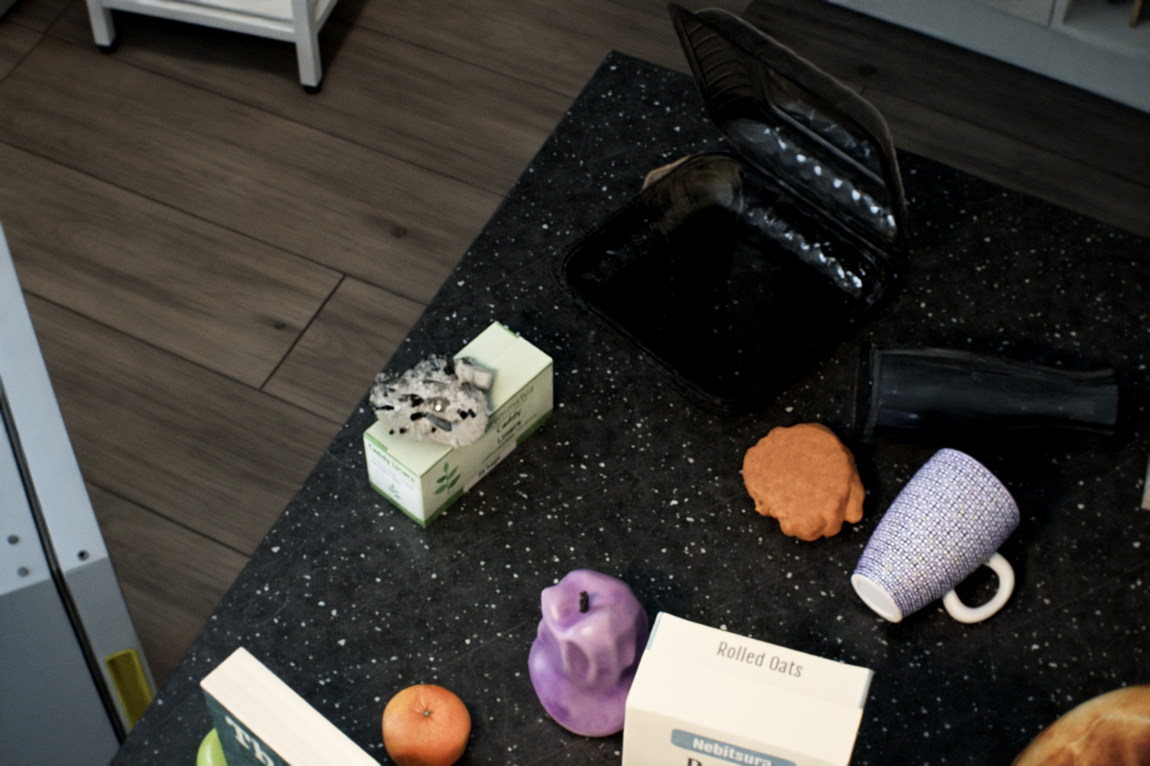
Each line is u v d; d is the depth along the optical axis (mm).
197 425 2674
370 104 3069
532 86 3093
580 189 1695
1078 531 1472
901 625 1421
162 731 1366
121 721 1742
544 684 1364
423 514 1460
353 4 3221
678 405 1549
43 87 3104
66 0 3241
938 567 1382
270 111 3061
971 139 3023
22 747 1677
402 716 1324
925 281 1630
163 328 2783
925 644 1411
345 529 1475
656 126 1744
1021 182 2966
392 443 1439
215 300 2815
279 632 1418
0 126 3049
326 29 3182
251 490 2606
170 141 3021
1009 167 2986
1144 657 1401
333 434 2665
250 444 2654
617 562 1457
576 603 1309
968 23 3120
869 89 3092
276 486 2611
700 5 3218
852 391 1557
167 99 3081
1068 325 1601
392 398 1428
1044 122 3050
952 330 1597
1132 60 3009
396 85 3096
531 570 1453
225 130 3035
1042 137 3028
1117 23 2946
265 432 2667
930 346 1586
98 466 2630
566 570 1453
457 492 1485
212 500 2596
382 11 3209
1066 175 2976
